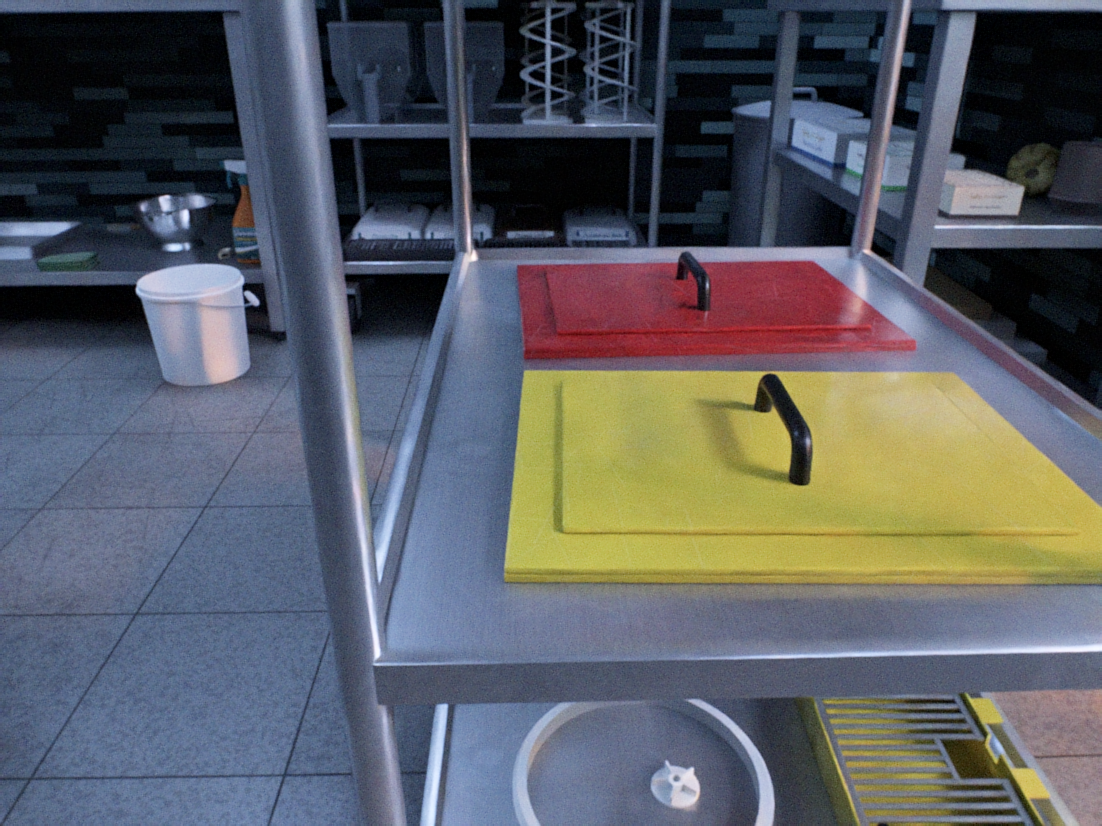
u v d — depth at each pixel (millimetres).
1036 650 405
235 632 1201
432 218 2436
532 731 759
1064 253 1631
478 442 623
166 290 2057
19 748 1008
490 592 462
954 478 545
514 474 561
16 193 2653
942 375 714
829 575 467
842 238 2797
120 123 2570
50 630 1203
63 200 2667
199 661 1147
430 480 573
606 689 407
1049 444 622
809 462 532
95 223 2703
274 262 2166
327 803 941
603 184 2696
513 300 931
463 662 397
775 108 1948
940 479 544
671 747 765
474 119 2262
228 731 1035
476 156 2646
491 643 407
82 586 1296
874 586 467
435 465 592
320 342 322
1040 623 438
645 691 408
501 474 580
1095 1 1106
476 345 805
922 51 2210
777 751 760
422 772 980
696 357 778
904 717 747
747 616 444
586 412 635
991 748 762
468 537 510
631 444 588
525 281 961
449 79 983
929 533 493
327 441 340
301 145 290
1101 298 1526
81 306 2539
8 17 2430
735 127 2422
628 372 718
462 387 715
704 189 2712
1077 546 484
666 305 867
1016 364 741
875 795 672
